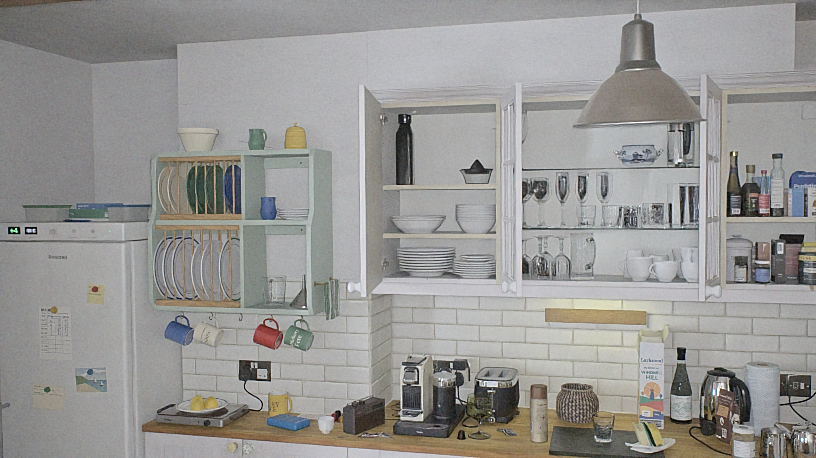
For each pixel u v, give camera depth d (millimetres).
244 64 3177
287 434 2875
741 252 2815
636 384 3115
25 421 3051
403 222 3057
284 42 3129
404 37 3002
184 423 2990
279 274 3174
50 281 2996
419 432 2824
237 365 3235
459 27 2946
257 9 2687
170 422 3006
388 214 3150
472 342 3279
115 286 2923
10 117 3198
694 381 3058
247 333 3213
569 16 2820
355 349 3100
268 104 3157
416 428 2827
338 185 3094
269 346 2995
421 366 2905
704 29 2726
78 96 3612
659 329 3084
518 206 2529
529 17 2831
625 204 3094
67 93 3537
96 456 2974
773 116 2944
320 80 3096
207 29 2990
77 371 2980
